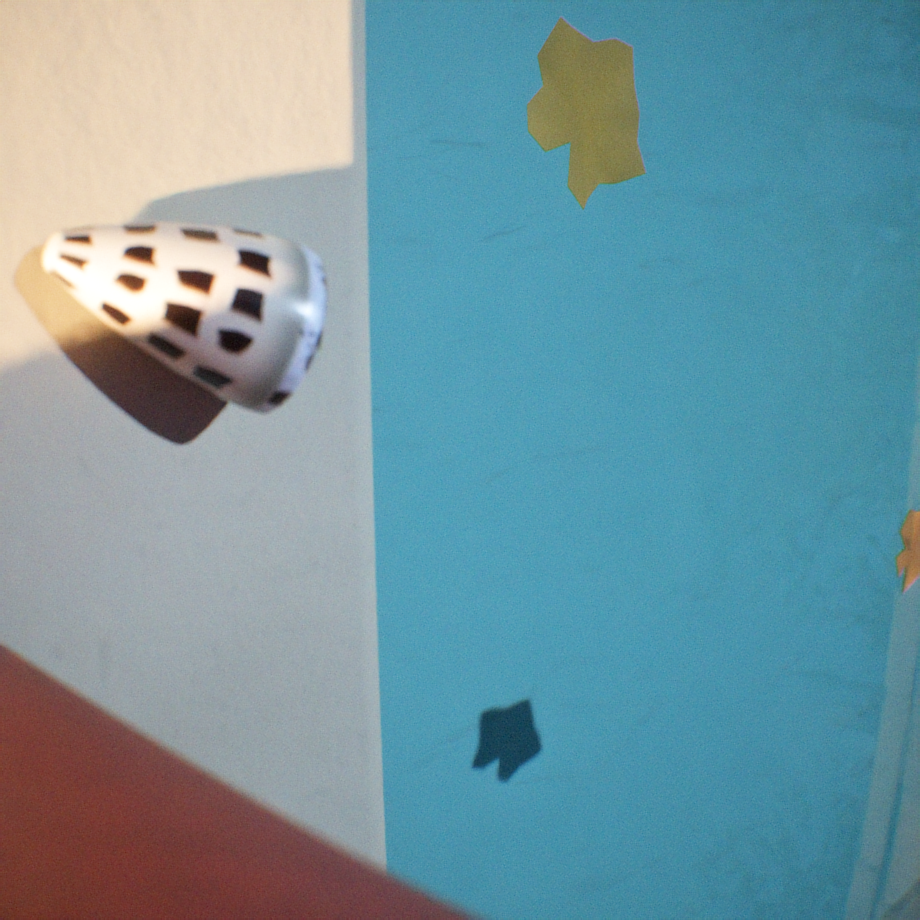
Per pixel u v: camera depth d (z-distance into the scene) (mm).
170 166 140
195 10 138
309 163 157
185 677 155
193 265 127
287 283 132
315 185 158
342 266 165
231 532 157
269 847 55
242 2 143
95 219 133
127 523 144
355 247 167
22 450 131
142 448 144
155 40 134
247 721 165
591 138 336
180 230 130
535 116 314
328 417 168
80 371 135
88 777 57
